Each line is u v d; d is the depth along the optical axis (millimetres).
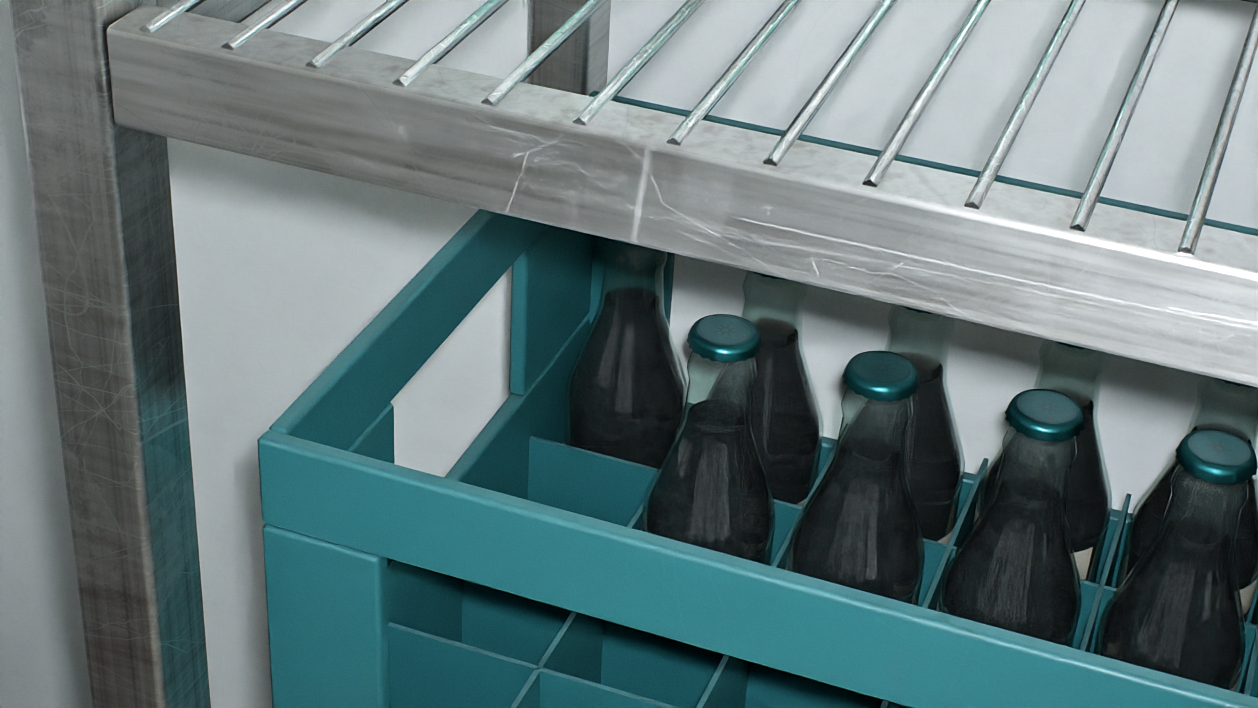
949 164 944
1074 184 927
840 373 1022
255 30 553
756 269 516
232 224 1118
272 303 1135
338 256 1102
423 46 1017
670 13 959
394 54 1026
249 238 1118
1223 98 882
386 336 742
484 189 534
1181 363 486
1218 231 484
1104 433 984
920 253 497
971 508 906
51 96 572
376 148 540
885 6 586
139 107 562
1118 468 991
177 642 683
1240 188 899
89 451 637
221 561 1252
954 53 561
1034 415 773
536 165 524
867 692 636
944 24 912
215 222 1122
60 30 559
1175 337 483
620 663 873
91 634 679
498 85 531
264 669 1286
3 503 1299
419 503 665
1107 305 485
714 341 807
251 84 545
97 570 662
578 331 956
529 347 895
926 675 624
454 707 820
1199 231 482
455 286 795
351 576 693
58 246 599
